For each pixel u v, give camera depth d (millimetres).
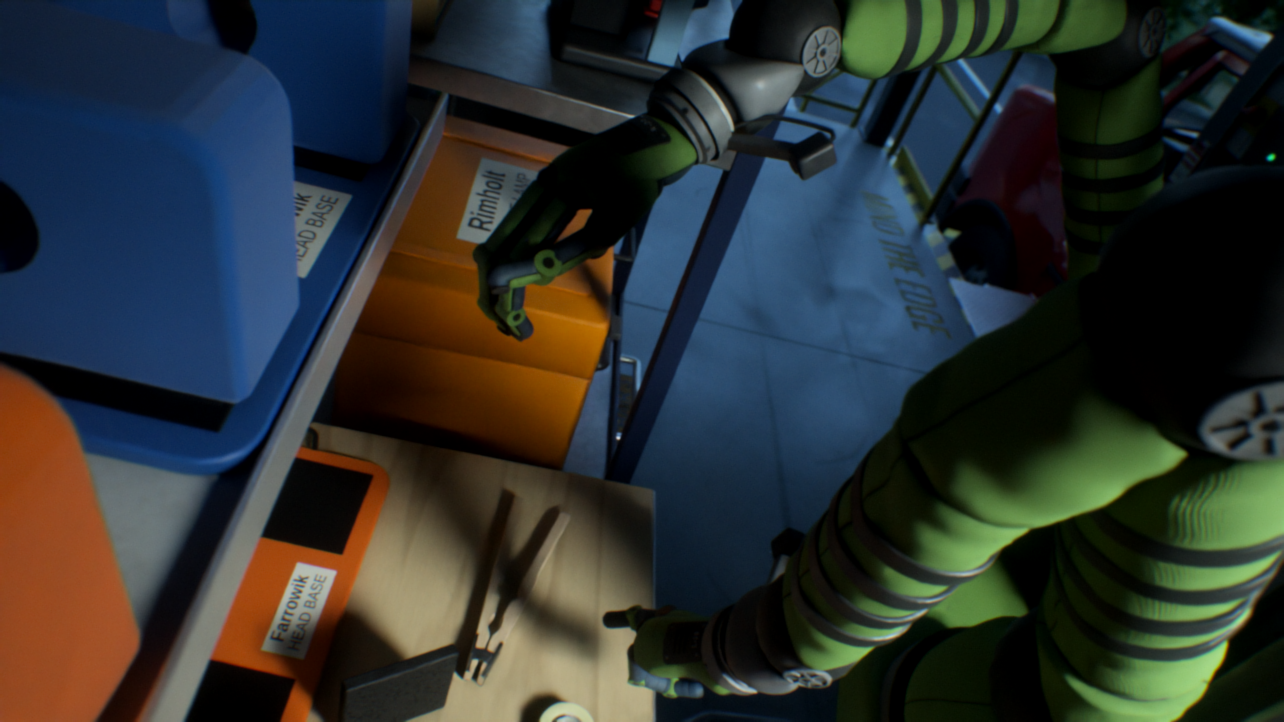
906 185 4462
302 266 503
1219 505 304
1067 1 647
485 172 1242
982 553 387
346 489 911
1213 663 439
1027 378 320
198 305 362
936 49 599
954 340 3361
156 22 530
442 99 723
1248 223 253
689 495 2299
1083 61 724
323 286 496
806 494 2436
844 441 2672
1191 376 263
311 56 547
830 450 2619
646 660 690
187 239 341
